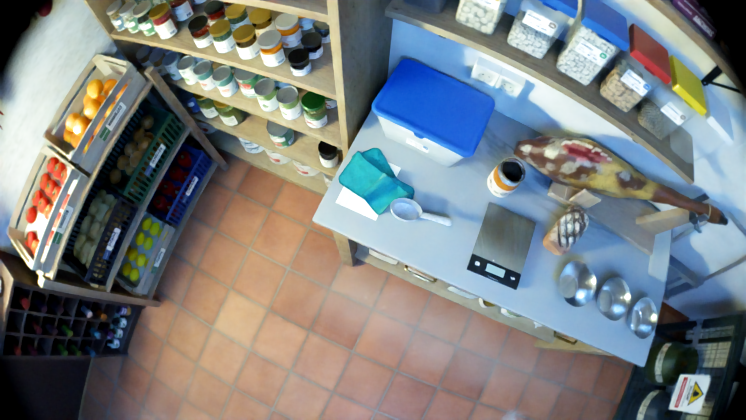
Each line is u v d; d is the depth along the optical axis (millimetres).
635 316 989
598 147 844
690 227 996
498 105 1132
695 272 1270
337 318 1839
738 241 863
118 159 1393
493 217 1046
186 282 1860
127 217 1394
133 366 1722
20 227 926
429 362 1792
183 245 1910
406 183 1083
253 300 1850
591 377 1759
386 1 828
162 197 1750
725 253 985
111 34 1017
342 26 666
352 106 1021
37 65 752
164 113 1366
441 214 1062
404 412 1724
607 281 977
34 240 908
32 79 760
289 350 1792
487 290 1011
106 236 1242
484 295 1008
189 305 1830
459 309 1860
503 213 1050
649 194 827
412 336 1824
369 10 754
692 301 1528
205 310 1827
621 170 823
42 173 982
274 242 1927
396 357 1796
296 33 914
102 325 1451
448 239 1045
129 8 885
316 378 1761
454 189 1082
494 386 1759
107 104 963
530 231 1038
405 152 1107
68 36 836
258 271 1887
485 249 1022
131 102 1081
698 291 1392
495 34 733
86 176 1013
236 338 1797
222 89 1212
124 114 1079
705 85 530
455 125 947
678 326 1483
